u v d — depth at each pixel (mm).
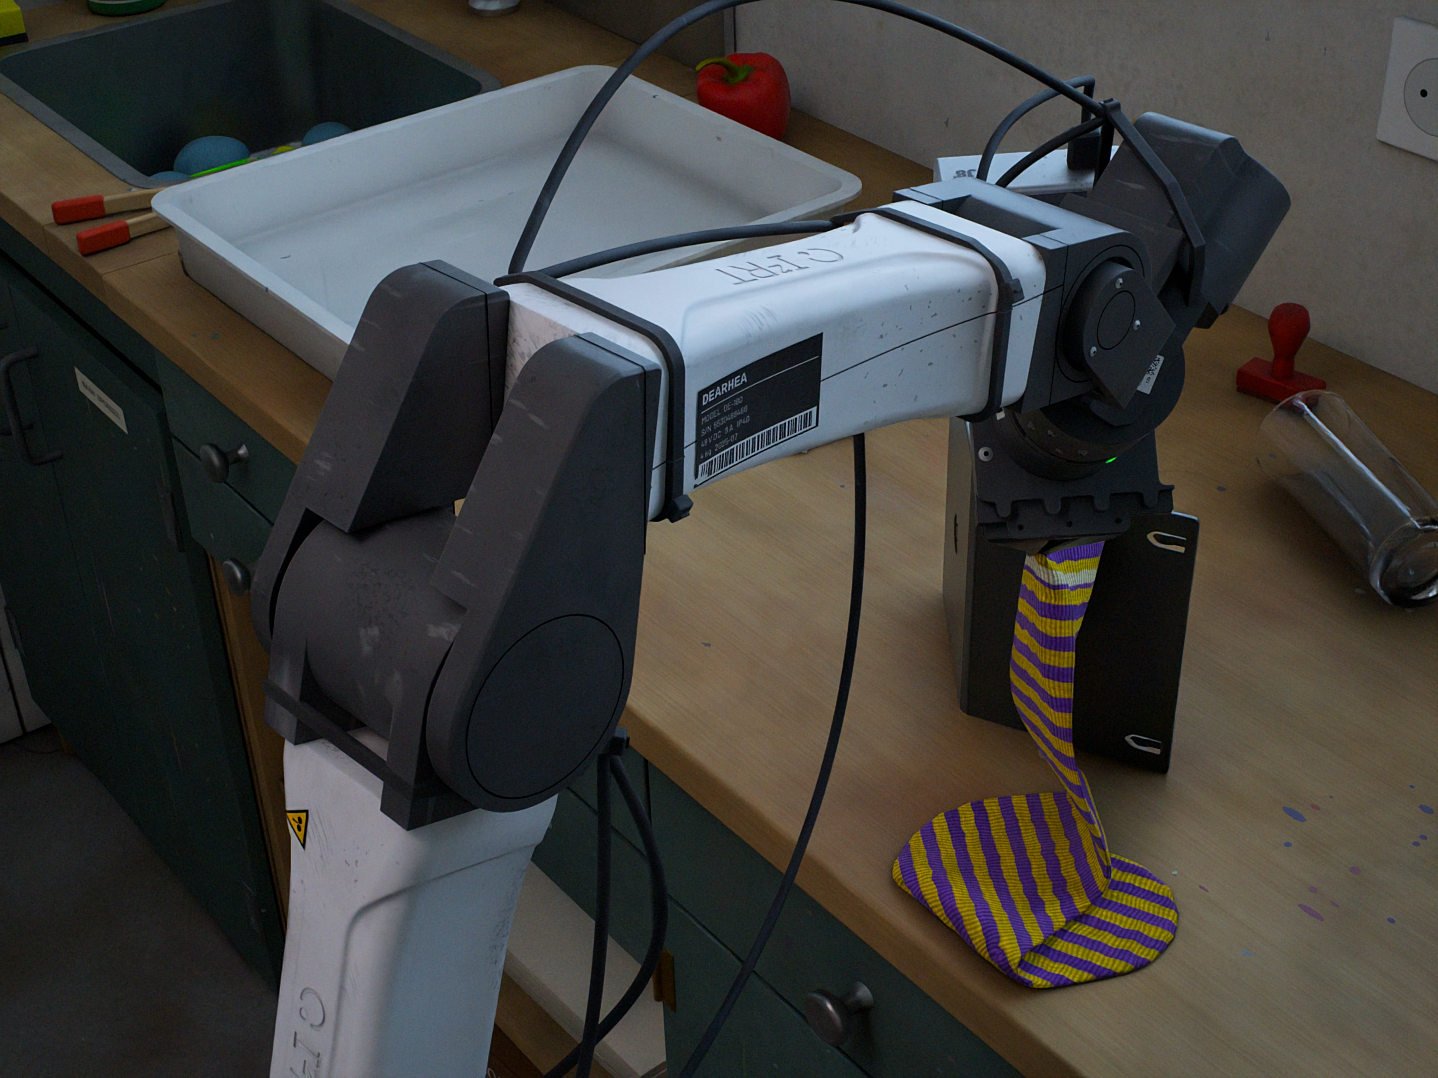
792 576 1210
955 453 1096
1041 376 667
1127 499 839
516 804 541
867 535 1244
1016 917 952
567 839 1299
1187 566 981
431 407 548
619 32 1981
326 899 569
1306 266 1430
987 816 1024
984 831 1015
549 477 504
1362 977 932
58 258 1642
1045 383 671
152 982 2176
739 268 597
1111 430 732
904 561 1220
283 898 1952
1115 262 678
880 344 613
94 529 1935
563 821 1293
